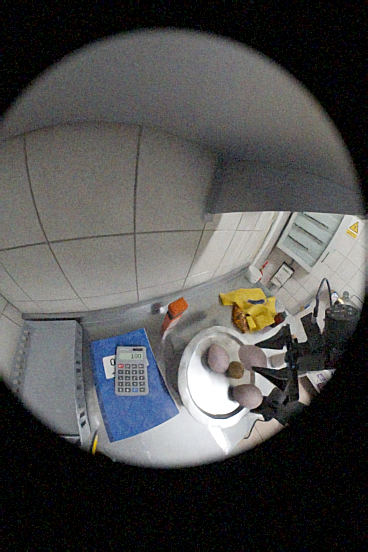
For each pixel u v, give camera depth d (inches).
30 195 3.44
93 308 11.83
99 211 6.45
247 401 3.02
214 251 15.05
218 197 8.84
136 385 6.67
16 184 2.51
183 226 10.15
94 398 4.63
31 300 6.76
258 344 5.91
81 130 3.23
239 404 3.58
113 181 5.80
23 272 5.14
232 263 21.46
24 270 5.15
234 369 5.98
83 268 8.20
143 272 11.54
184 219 9.74
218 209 9.09
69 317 9.82
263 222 18.26
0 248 3.04
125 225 7.86
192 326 14.55
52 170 3.60
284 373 2.17
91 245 7.48
